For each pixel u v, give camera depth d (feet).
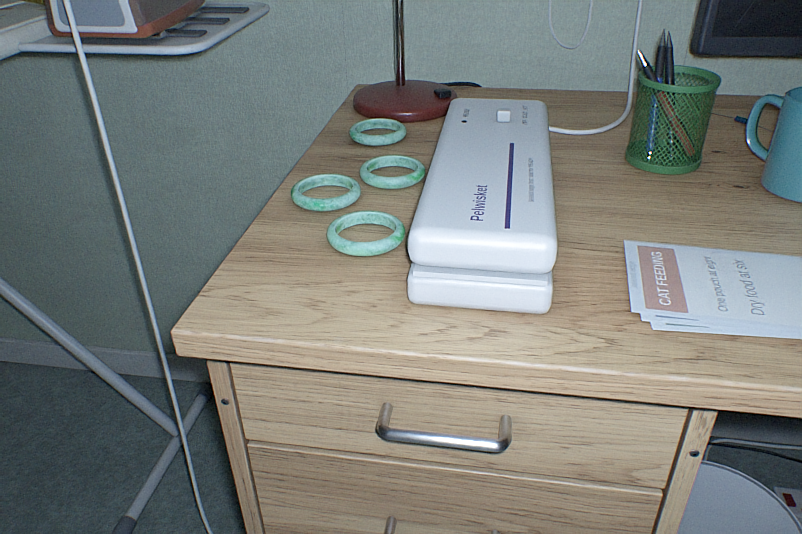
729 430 4.347
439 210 1.644
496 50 3.337
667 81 2.345
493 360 1.490
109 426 4.602
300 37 3.471
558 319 1.614
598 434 1.727
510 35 3.286
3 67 3.867
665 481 1.779
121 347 4.980
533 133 2.087
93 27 2.321
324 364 1.580
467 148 1.991
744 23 2.364
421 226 1.578
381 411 1.773
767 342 1.522
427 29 3.339
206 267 4.420
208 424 4.598
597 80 3.332
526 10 3.210
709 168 2.365
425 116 2.840
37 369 5.143
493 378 1.513
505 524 1.989
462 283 1.607
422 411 1.792
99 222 4.369
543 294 1.581
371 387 1.776
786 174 2.103
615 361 1.476
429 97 2.926
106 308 4.786
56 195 4.309
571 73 3.335
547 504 1.909
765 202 2.127
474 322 1.611
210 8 2.904
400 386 1.756
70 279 4.692
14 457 4.378
